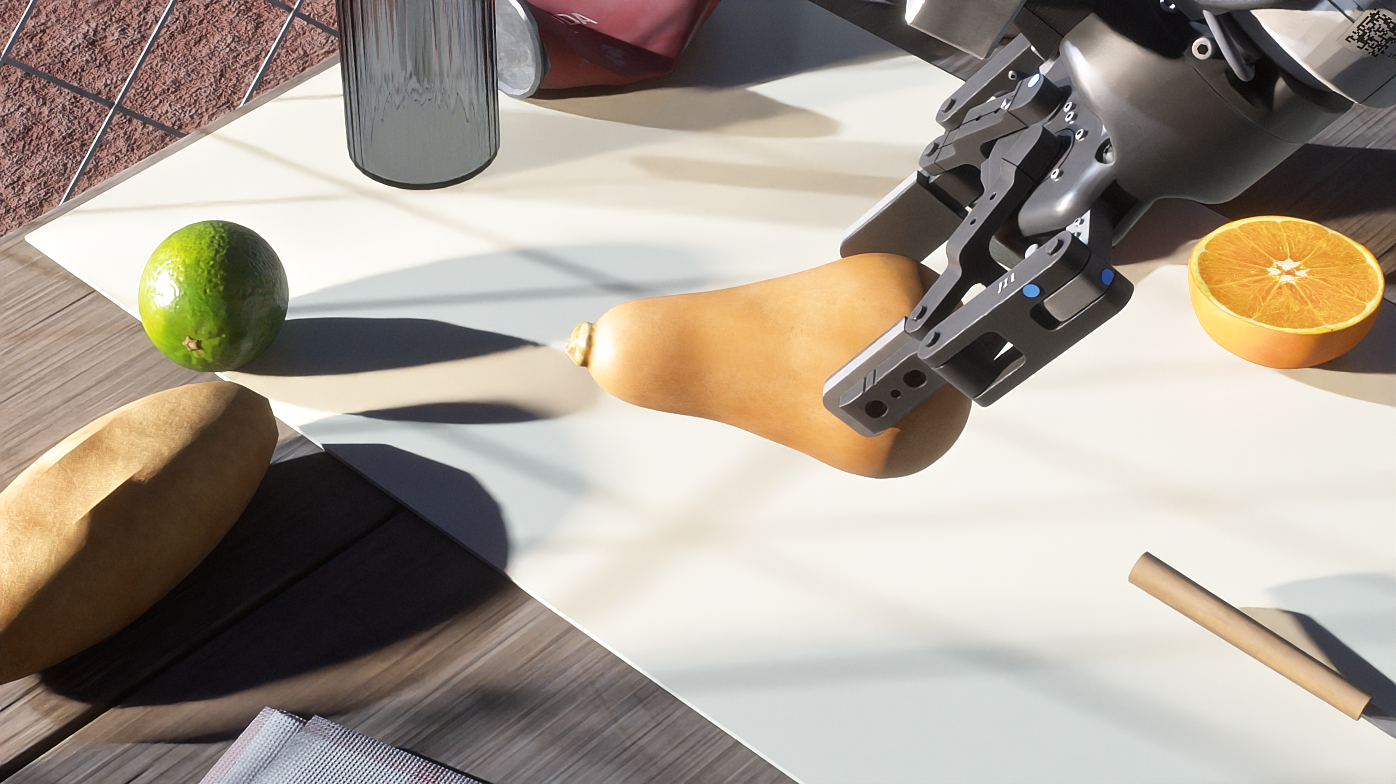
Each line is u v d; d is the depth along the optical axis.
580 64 1.174
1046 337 0.791
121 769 0.927
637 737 0.940
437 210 1.143
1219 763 0.932
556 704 0.951
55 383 1.066
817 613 0.980
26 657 0.932
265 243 1.056
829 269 0.875
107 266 1.114
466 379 1.067
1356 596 0.990
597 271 1.116
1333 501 1.025
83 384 1.066
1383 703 0.953
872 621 0.977
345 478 1.030
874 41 1.236
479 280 1.111
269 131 1.181
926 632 0.974
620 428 1.048
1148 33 0.776
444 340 1.084
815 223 1.141
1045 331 0.789
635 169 1.165
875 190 1.157
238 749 0.926
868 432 0.852
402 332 1.087
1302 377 1.075
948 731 0.941
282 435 1.047
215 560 0.998
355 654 0.966
